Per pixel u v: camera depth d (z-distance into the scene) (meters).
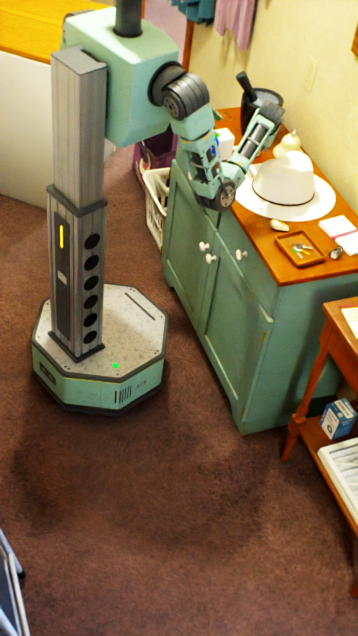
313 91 2.566
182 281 3.037
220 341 2.739
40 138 3.280
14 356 2.900
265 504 2.539
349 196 2.469
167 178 3.462
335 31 2.374
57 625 2.188
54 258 2.353
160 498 2.518
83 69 1.831
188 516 2.479
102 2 4.580
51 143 3.275
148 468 2.597
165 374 2.906
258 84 2.950
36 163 3.388
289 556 2.411
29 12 3.297
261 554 2.407
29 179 3.473
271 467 2.647
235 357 2.624
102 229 2.227
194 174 2.071
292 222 2.333
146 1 5.369
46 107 3.153
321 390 2.691
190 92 1.839
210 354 2.847
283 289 2.184
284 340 2.377
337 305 2.114
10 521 2.407
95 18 1.959
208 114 1.902
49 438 2.647
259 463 2.654
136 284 3.253
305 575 2.370
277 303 2.240
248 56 2.989
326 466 2.374
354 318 2.075
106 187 3.735
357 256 2.243
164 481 2.566
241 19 2.840
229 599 2.292
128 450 2.642
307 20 2.521
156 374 2.683
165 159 3.443
